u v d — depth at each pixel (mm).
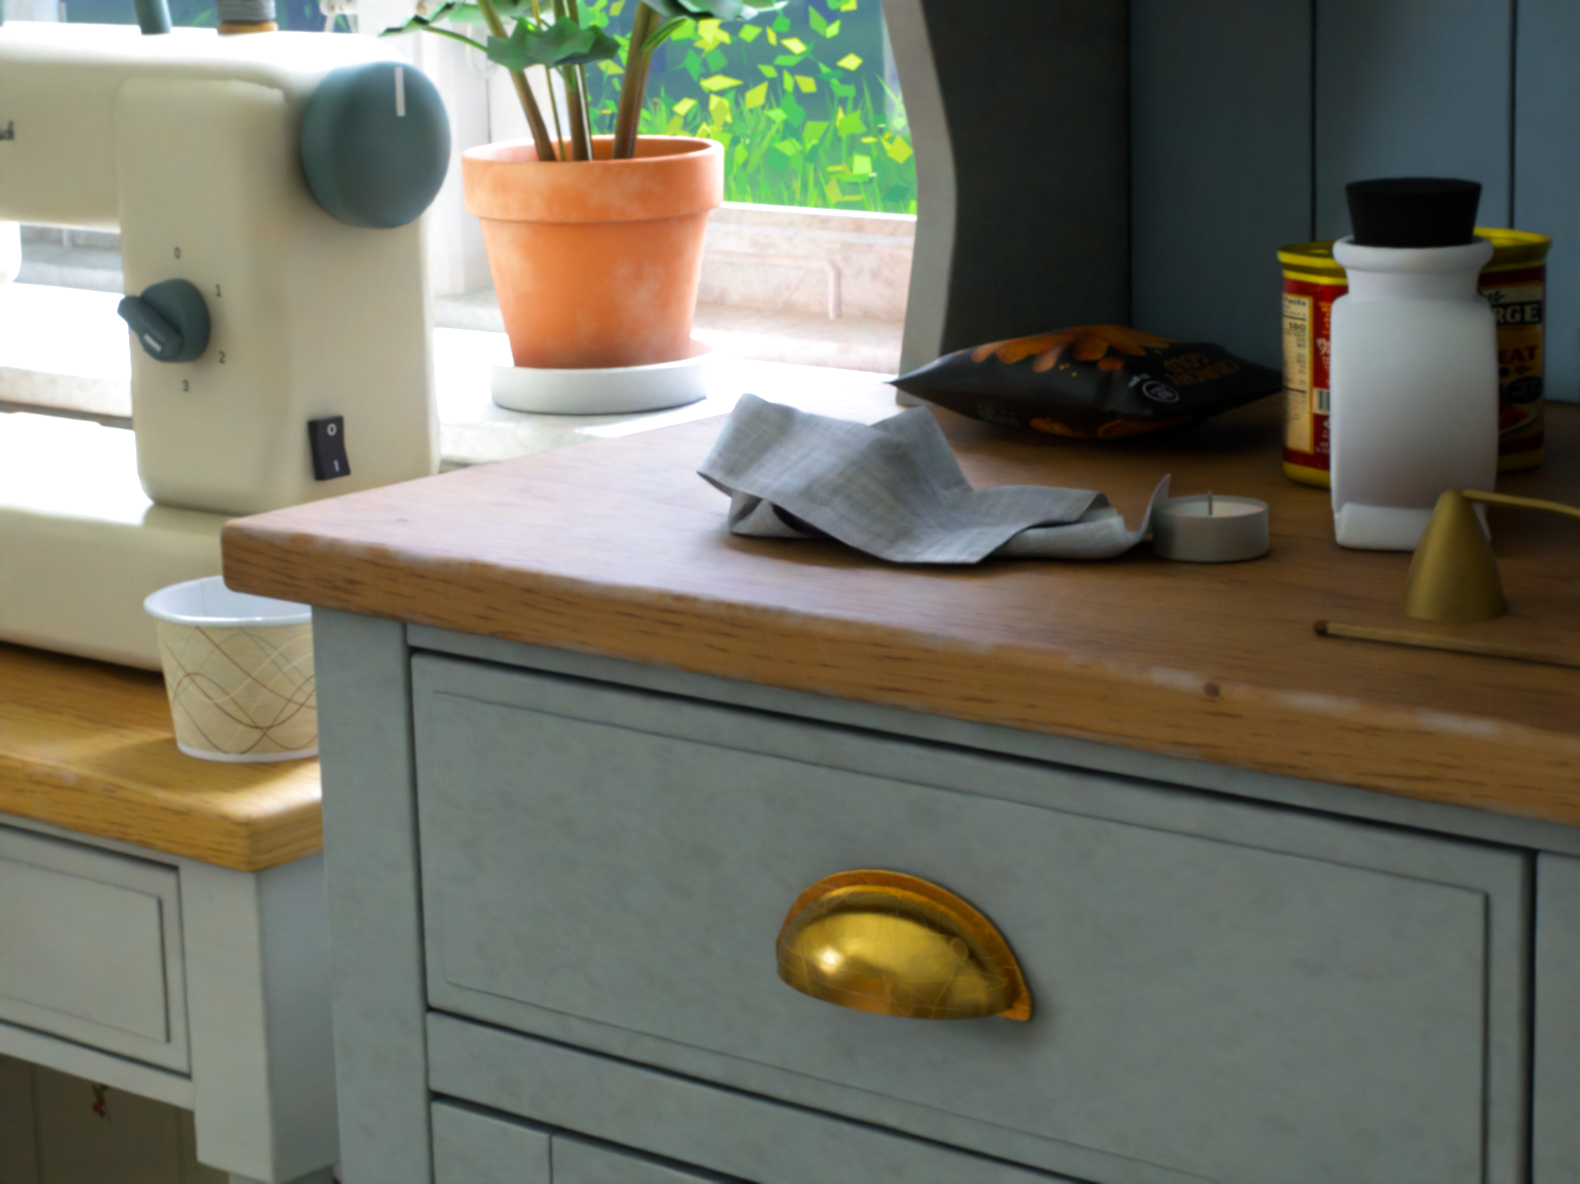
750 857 1263
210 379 1636
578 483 1424
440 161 1635
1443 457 1240
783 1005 1265
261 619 1500
